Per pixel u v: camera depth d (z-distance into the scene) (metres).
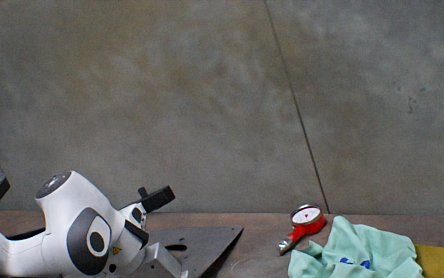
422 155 2.128
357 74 2.101
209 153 2.362
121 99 2.394
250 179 2.348
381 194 2.218
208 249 2.243
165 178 2.455
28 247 1.813
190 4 2.188
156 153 2.429
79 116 2.475
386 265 2.025
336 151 2.213
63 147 2.546
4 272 1.809
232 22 2.166
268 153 2.292
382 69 2.071
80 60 2.390
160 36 2.261
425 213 2.194
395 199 2.209
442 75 2.022
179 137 2.376
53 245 1.781
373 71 2.082
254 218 2.340
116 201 2.560
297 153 2.258
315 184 2.278
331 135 2.199
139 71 2.333
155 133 2.401
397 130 2.125
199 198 2.440
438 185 2.147
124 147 2.462
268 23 2.131
